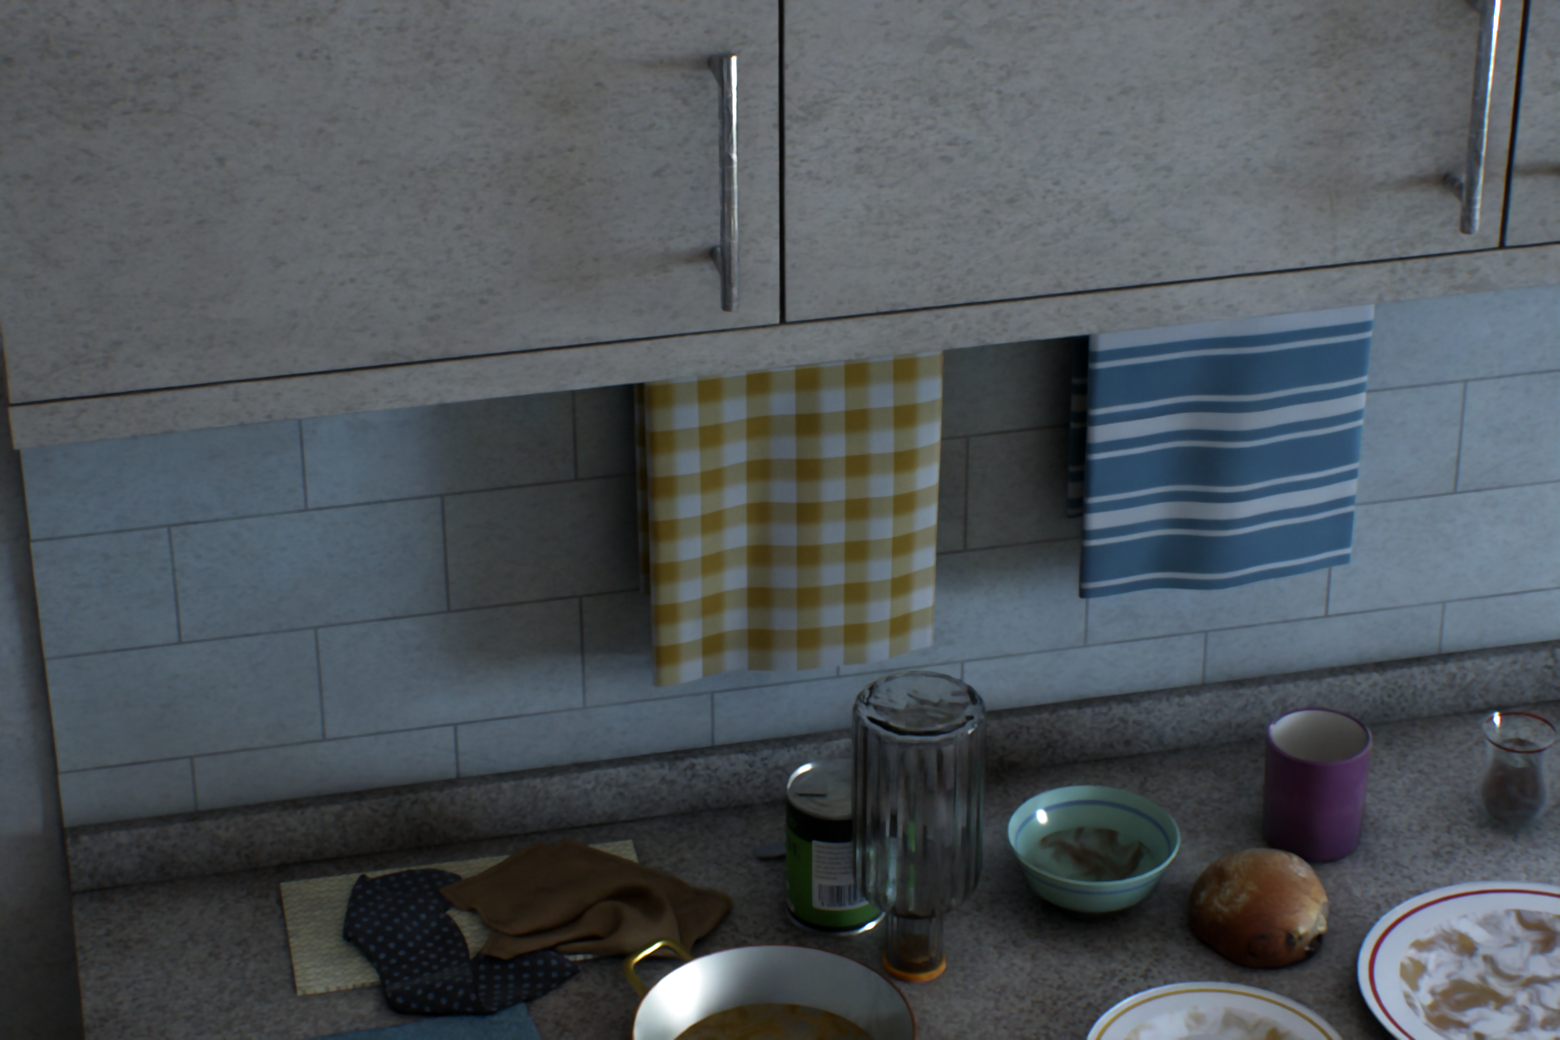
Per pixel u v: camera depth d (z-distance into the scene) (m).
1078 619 2.905
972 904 2.789
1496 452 2.914
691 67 2.242
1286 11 2.312
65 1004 2.882
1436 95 2.364
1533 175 2.409
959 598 2.871
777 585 2.742
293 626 2.754
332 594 2.748
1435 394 2.875
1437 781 2.929
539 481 2.739
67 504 2.664
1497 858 2.837
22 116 2.165
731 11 2.230
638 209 2.281
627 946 2.715
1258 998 2.653
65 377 2.252
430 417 2.694
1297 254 2.399
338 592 2.748
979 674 2.909
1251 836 2.865
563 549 2.772
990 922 2.769
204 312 2.251
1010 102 2.301
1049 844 2.815
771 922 2.771
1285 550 2.822
